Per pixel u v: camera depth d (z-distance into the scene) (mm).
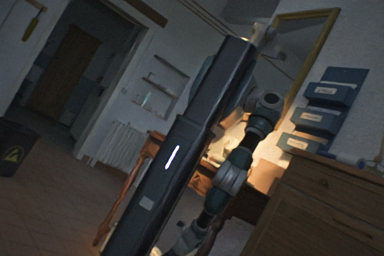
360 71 1810
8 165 2728
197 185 1754
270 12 4880
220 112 1318
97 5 7995
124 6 5036
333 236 1226
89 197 3514
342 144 1716
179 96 5648
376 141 1579
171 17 5350
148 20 5219
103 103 5307
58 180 3514
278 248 1382
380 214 1127
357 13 2024
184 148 1282
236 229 2006
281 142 1937
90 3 8148
